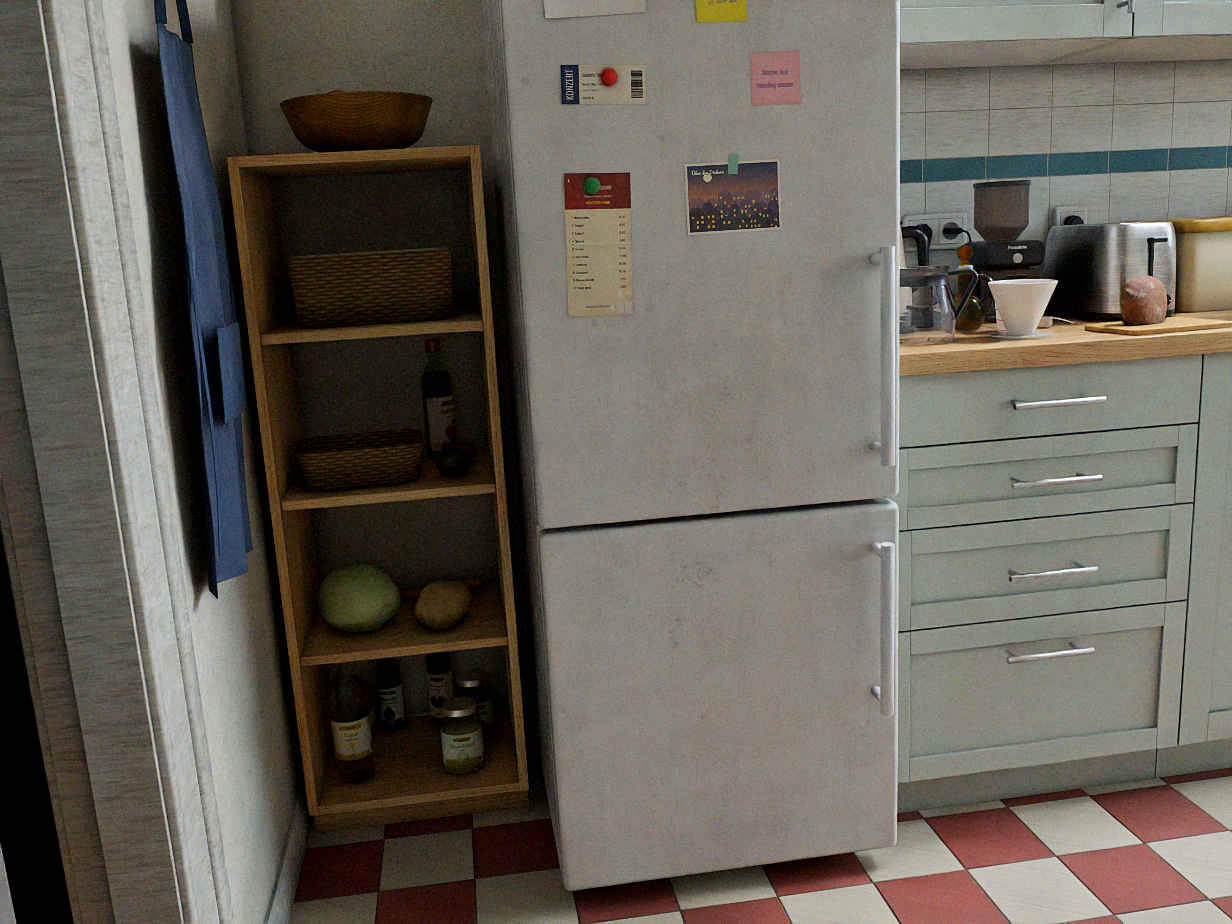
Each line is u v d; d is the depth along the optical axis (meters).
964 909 1.765
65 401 1.133
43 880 1.993
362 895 1.897
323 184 2.184
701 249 1.616
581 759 1.757
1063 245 2.222
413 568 2.374
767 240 1.628
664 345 1.637
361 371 2.271
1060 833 1.964
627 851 1.803
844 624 1.777
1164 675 2.016
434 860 1.993
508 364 2.212
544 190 1.565
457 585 2.113
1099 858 1.881
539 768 2.318
